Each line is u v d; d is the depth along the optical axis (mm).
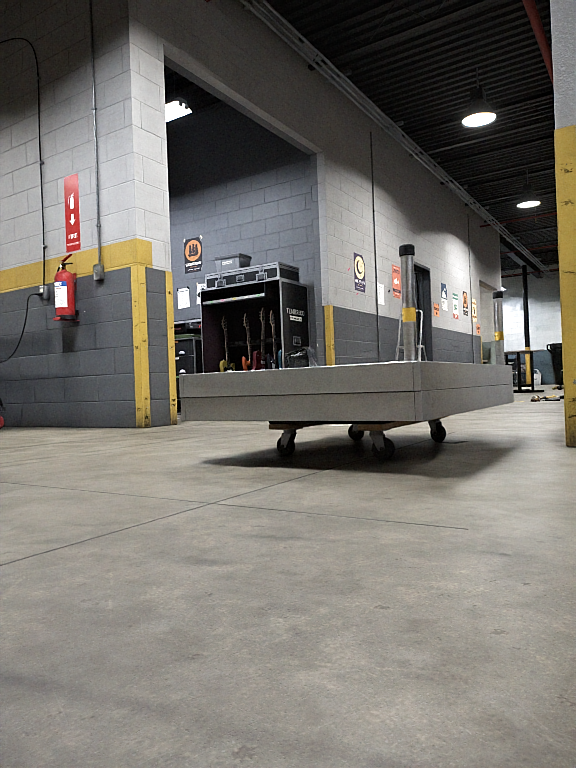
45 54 4774
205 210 7972
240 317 7602
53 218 4756
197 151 8031
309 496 1394
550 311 19759
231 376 1972
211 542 1008
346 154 7234
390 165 8456
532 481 1485
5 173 5107
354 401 1729
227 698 499
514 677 516
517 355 10144
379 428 1936
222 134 7789
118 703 497
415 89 7587
